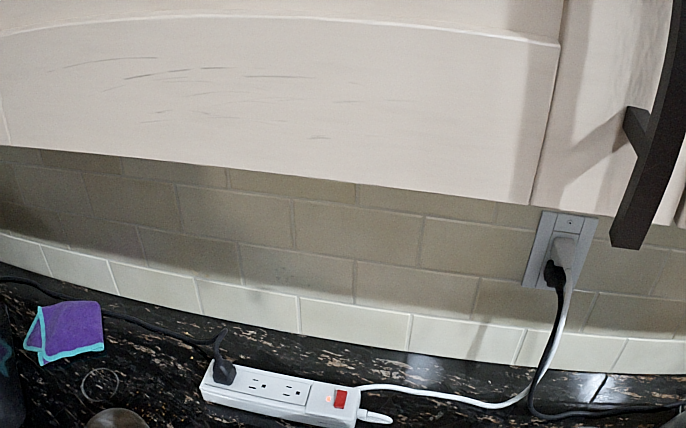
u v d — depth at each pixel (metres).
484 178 0.186
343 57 0.171
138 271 0.763
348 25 0.164
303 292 0.710
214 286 0.743
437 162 0.187
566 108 0.164
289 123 0.190
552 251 0.568
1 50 0.194
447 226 0.599
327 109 0.183
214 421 0.637
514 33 0.158
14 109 0.213
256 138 0.196
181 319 0.781
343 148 0.191
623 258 0.572
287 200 0.624
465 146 0.181
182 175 0.635
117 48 0.184
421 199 0.585
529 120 0.170
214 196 0.644
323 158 0.196
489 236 0.595
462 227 0.595
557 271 0.571
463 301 0.662
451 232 0.602
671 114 0.124
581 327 0.651
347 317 0.722
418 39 0.162
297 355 0.734
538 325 0.661
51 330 0.719
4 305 0.741
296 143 0.194
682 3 0.103
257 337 0.758
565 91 0.160
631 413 0.627
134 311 0.789
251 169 0.205
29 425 0.585
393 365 0.721
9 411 0.532
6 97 0.209
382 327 0.720
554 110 0.165
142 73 0.189
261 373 0.665
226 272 0.720
